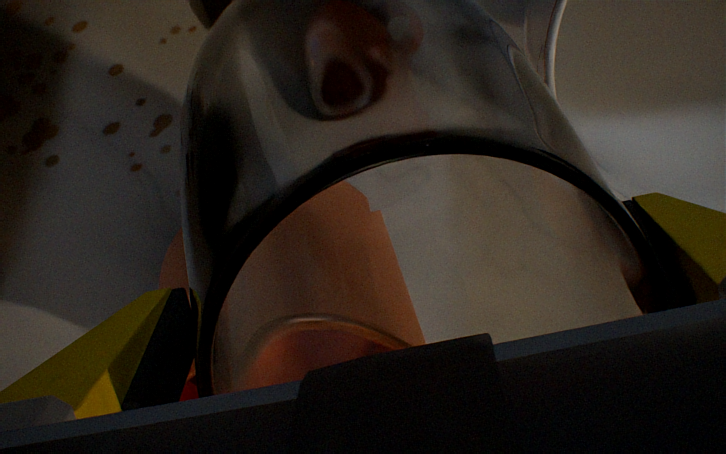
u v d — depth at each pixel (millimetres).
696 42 328
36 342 354
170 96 327
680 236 121
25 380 119
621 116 322
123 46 320
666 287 119
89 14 315
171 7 317
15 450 53
